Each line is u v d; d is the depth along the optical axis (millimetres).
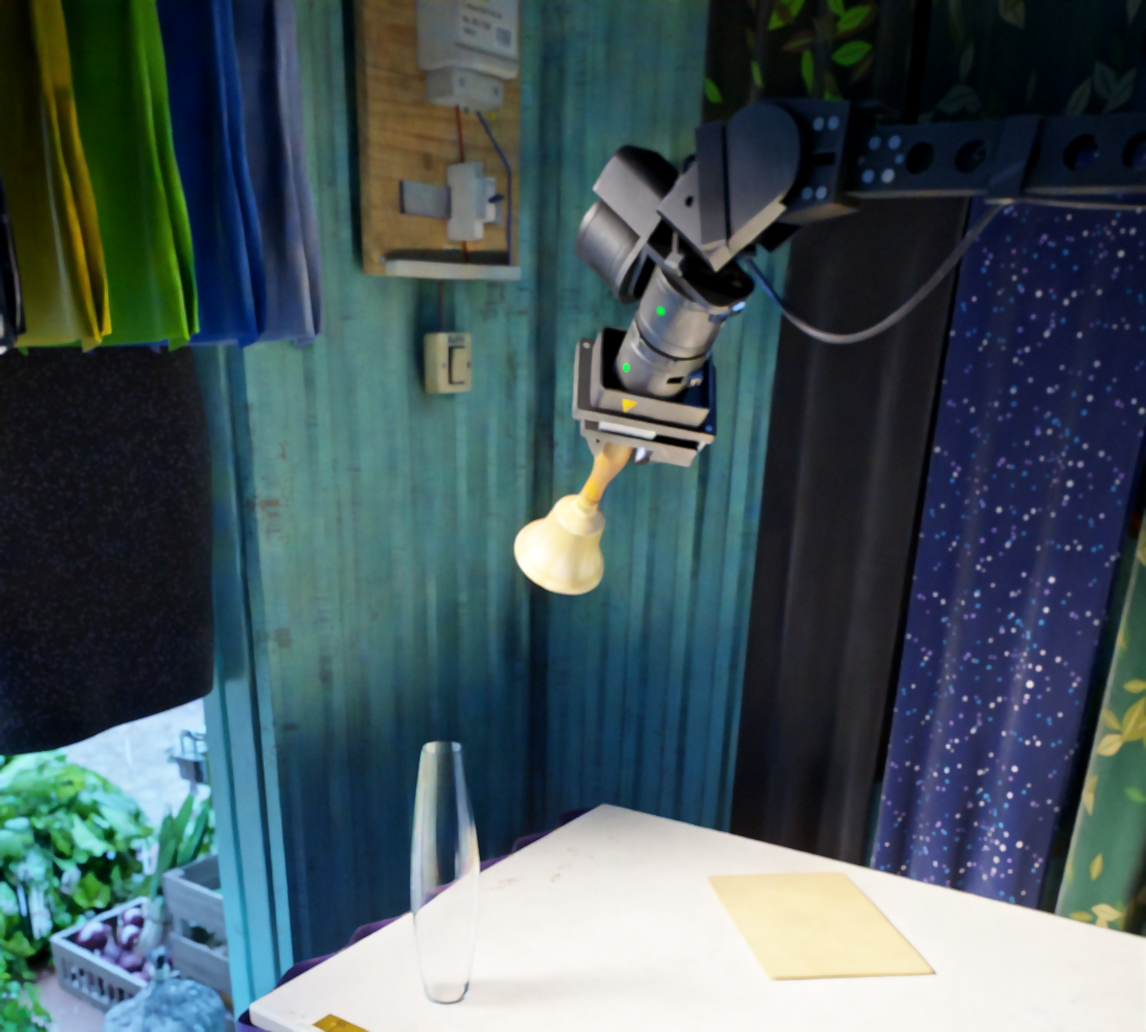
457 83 1282
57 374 1158
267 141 1013
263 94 996
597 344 794
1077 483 1087
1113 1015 914
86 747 4248
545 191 1601
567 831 1300
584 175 1556
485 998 965
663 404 775
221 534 1383
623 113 1486
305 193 1001
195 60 937
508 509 1716
